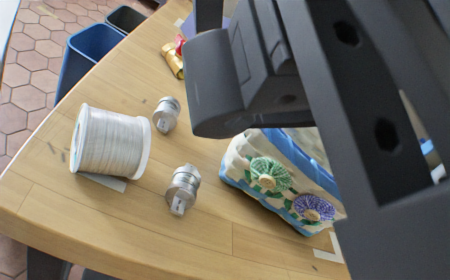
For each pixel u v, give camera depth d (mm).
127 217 205
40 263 199
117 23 1209
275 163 275
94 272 502
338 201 298
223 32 56
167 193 241
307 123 92
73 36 781
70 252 163
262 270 273
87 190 191
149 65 372
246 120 66
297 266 312
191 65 55
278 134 261
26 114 811
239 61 52
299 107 61
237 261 259
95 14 1561
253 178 297
